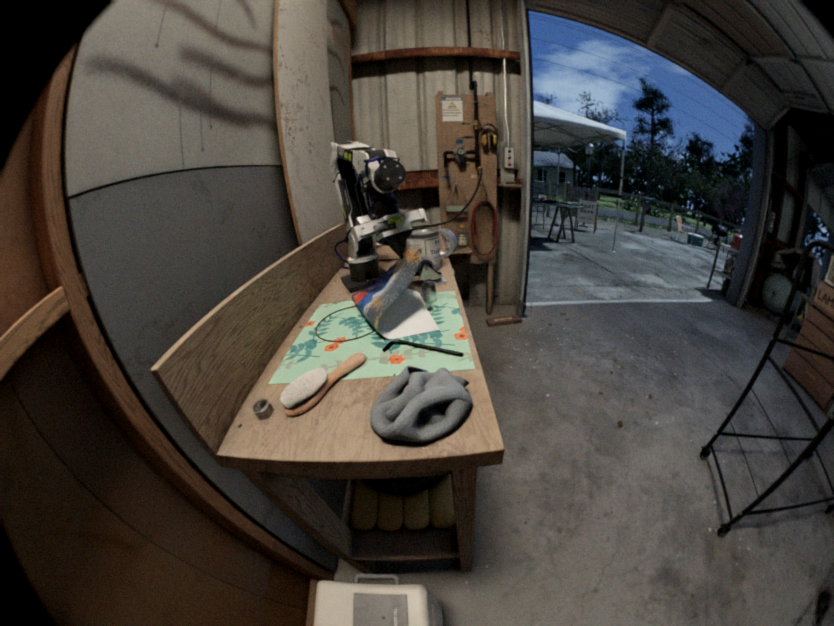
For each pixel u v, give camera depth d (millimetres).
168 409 298
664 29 800
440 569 838
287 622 486
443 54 1251
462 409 348
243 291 400
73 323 116
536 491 1108
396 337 539
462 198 1901
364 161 464
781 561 405
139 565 153
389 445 328
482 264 2427
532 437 1369
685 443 1190
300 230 774
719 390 1489
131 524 180
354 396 404
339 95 1086
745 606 356
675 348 1974
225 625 268
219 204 425
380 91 1506
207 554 341
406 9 1044
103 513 128
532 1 894
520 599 719
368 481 826
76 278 111
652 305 2701
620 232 7086
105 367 175
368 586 424
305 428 347
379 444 330
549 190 8306
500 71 1473
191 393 261
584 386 1669
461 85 1549
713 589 511
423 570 833
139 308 243
